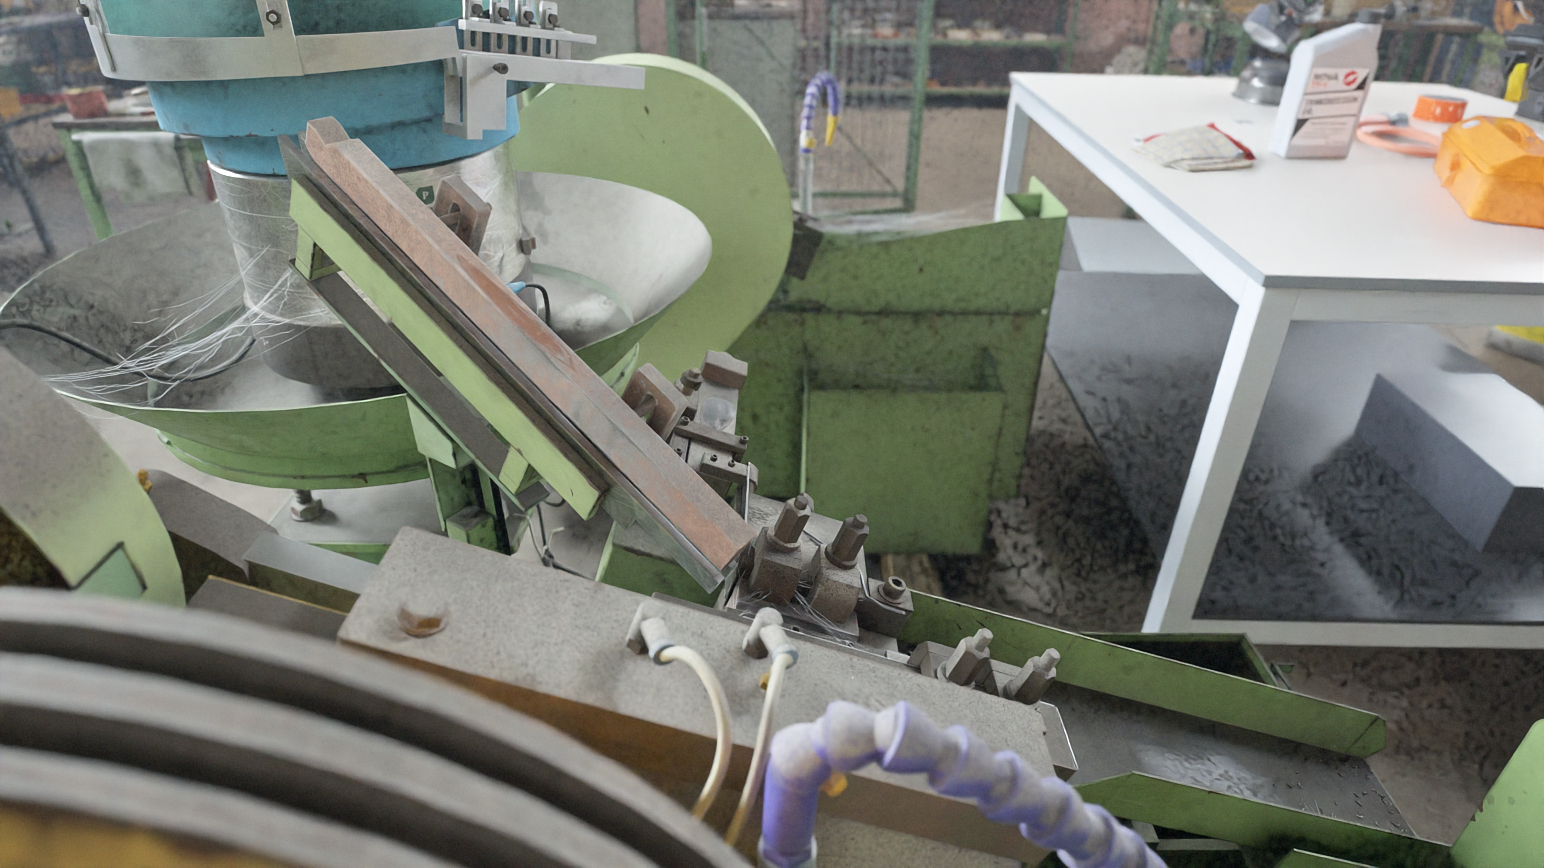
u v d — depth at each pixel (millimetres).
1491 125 1447
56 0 5764
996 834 463
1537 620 1412
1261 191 1458
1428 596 1464
